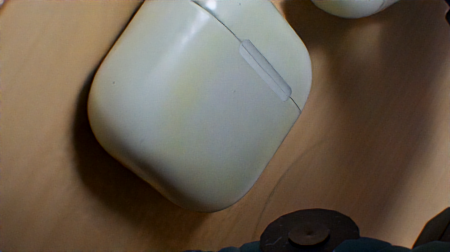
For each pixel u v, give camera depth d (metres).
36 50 0.190
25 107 0.193
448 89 0.305
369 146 0.285
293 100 0.215
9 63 0.186
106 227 0.221
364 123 0.279
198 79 0.191
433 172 0.318
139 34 0.191
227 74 0.196
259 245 0.141
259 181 0.254
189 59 0.189
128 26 0.195
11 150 0.194
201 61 0.191
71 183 0.208
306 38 0.247
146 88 0.187
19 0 0.183
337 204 0.284
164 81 0.188
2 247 0.201
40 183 0.202
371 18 0.263
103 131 0.192
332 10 0.227
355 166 0.284
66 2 0.190
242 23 0.195
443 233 0.106
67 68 0.197
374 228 0.304
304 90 0.217
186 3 0.190
